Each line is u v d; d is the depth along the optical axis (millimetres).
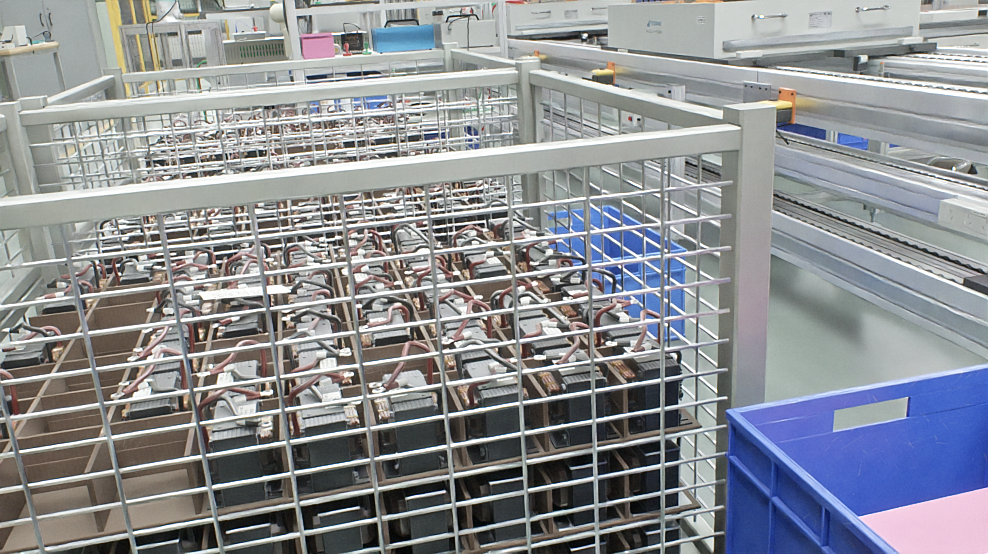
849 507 1137
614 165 3937
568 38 5700
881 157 3389
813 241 2479
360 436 1155
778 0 2938
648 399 1215
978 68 2560
